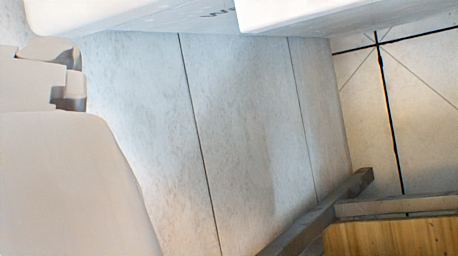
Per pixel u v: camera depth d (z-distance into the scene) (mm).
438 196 800
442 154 1071
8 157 88
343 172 1105
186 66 629
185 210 586
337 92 1147
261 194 756
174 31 532
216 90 684
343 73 1144
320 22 713
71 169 89
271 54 859
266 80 827
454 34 1028
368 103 1128
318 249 920
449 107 1051
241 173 712
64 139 97
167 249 548
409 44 1070
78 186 86
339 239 868
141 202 91
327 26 785
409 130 1095
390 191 1132
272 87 844
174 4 376
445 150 1067
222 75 704
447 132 1060
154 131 557
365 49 1114
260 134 781
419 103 1078
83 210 81
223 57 714
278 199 804
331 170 1039
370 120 1131
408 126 1095
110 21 392
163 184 557
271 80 844
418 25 1057
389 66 1096
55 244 74
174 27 506
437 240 793
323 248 941
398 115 1101
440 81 1052
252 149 751
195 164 616
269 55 851
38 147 92
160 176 555
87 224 79
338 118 1127
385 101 1110
